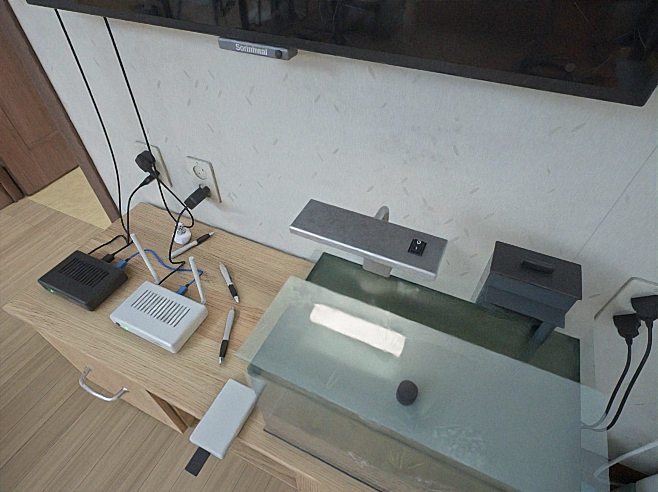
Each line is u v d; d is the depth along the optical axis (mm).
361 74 561
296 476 697
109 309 816
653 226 524
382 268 568
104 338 766
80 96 896
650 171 481
